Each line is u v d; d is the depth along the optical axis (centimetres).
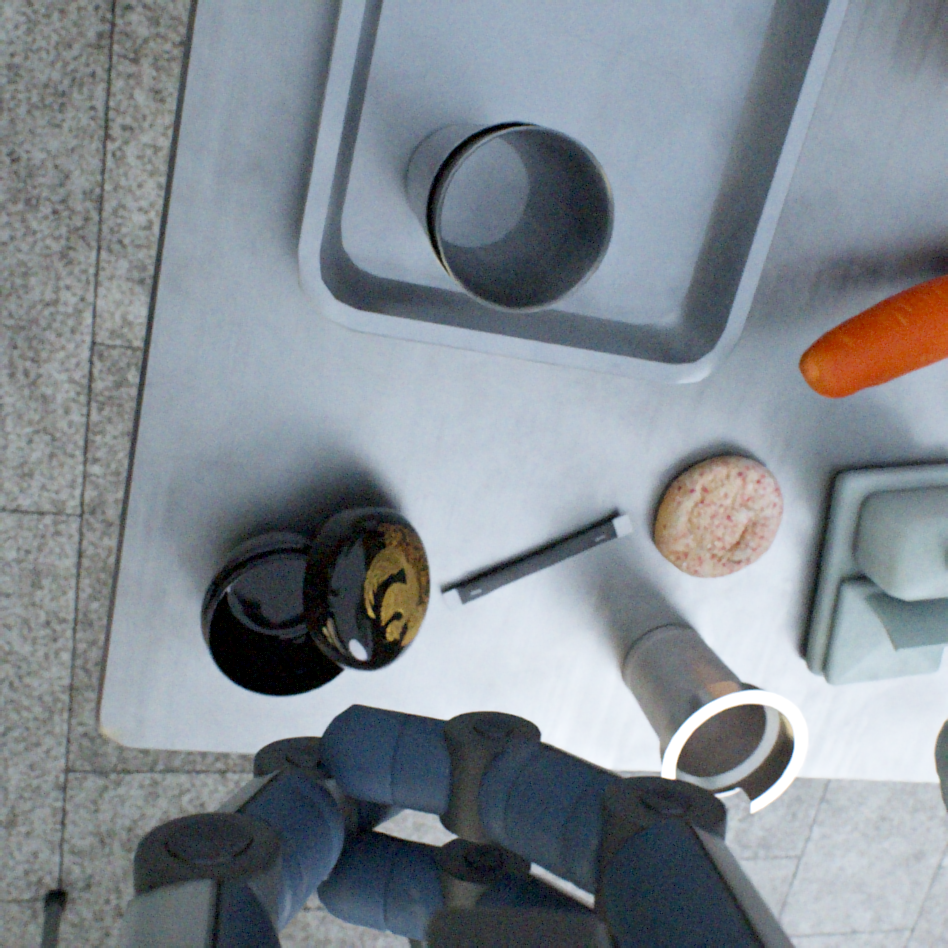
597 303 54.4
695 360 54.0
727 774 59.5
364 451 54.5
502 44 48.5
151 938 13.1
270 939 13.7
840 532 62.1
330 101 44.9
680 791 15.6
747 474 59.2
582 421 56.9
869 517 60.1
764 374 58.5
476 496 57.1
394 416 54.2
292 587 56.0
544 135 40.8
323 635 50.3
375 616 50.9
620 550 60.6
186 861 14.7
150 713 57.2
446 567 58.2
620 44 49.8
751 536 60.8
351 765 17.6
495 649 61.1
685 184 53.2
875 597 62.5
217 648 53.2
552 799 15.8
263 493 54.1
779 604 64.8
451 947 7.9
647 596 62.2
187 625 55.8
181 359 50.5
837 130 54.2
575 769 16.1
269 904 15.0
